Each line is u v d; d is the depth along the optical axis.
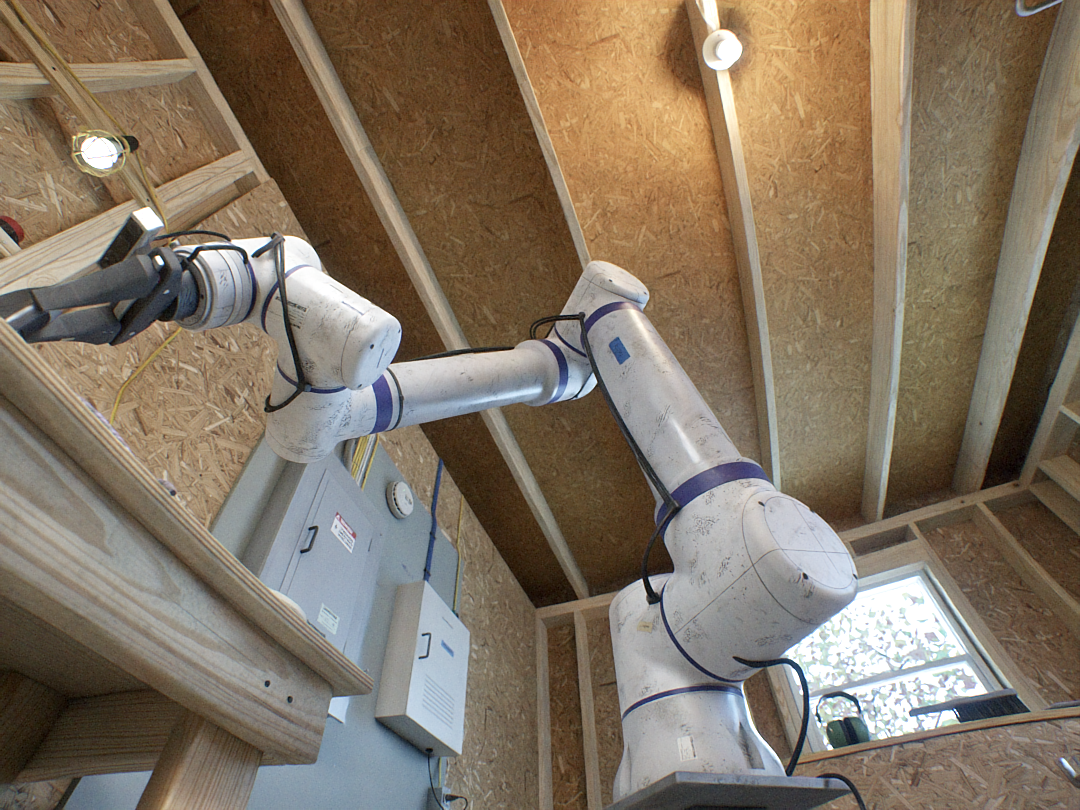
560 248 2.064
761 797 0.472
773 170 1.852
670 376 0.773
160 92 1.362
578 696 2.841
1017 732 1.148
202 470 1.109
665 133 1.789
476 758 1.901
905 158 1.633
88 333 0.447
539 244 2.054
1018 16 1.518
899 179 1.680
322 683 0.534
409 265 1.916
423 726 1.422
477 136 1.806
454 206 1.962
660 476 0.687
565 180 1.902
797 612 0.489
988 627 2.259
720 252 2.060
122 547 0.365
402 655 1.522
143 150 1.255
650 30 1.584
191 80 1.442
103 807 0.684
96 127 1.015
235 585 0.437
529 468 2.758
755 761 0.498
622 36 1.598
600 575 3.339
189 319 0.538
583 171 1.880
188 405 1.119
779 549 0.499
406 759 1.454
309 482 1.301
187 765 0.390
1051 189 1.688
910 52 1.440
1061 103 1.572
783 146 1.796
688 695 0.562
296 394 0.613
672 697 0.566
